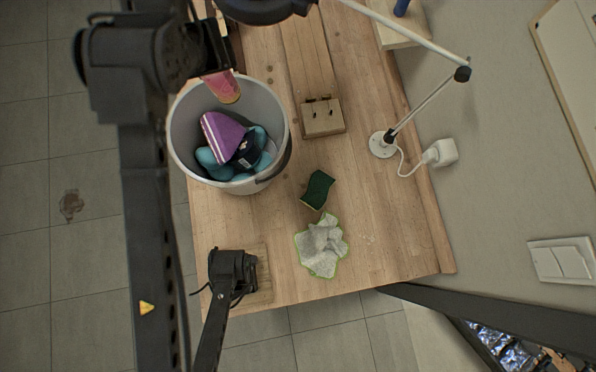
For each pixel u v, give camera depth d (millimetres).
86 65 262
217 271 667
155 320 307
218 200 920
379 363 1624
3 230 1698
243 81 757
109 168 1802
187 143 800
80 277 1659
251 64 1029
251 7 552
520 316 616
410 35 550
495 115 604
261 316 1652
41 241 1693
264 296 851
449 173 798
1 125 1834
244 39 1050
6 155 1794
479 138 661
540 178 527
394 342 1650
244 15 558
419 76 860
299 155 963
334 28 1075
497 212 646
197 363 491
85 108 1881
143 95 269
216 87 577
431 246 915
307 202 902
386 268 895
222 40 437
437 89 661
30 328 1592
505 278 658
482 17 592
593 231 453
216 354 509
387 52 994
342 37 1068
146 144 286
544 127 502
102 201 1757
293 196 932
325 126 940
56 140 1827
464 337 1661
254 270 850
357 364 1618
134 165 288
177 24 308
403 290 1257
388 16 772
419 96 879
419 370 1624
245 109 875
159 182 283
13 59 1936
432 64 787
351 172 957
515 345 1529
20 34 1978
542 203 532
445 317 1691
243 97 821
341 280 882
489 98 611
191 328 1624
